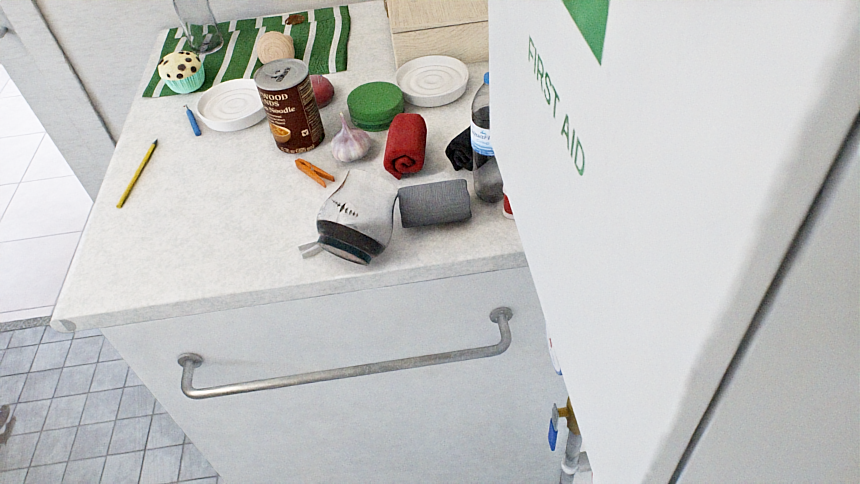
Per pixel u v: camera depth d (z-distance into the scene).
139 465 1.559
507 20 0.382
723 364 0.181
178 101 1.032
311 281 0.736
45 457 1.597
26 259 2.109
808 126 0.118
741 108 0.137
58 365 1.793
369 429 1.020
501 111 0.452
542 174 0.346
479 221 0.779
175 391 0.871
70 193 2.334
